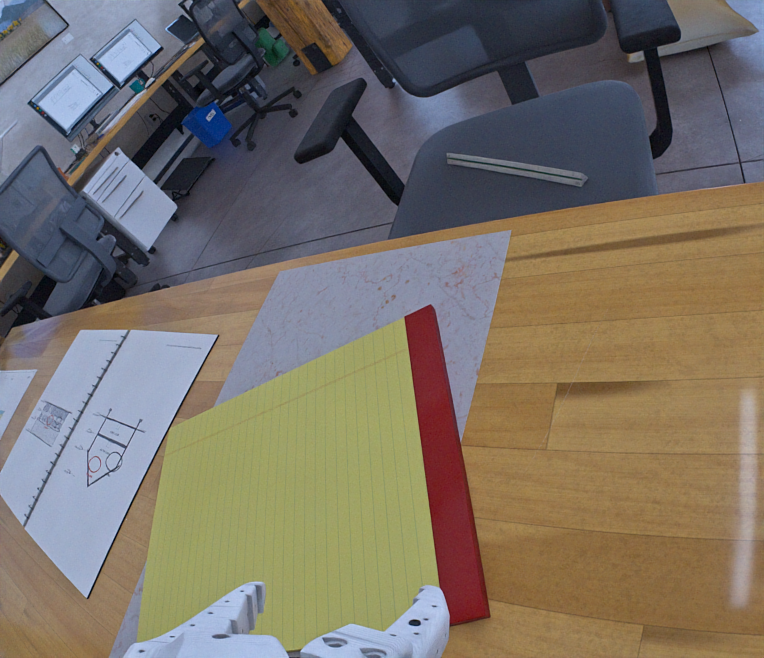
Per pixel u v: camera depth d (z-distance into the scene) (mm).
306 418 374
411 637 131
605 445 254
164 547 374
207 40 2733
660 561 206
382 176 1039
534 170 830
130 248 3046
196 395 488
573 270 333
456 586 243
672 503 218
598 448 256
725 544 193
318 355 420
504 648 219
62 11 3197
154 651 105
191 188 3593
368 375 366
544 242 361
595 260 327
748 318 246
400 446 315
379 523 290
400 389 343
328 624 266
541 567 235
